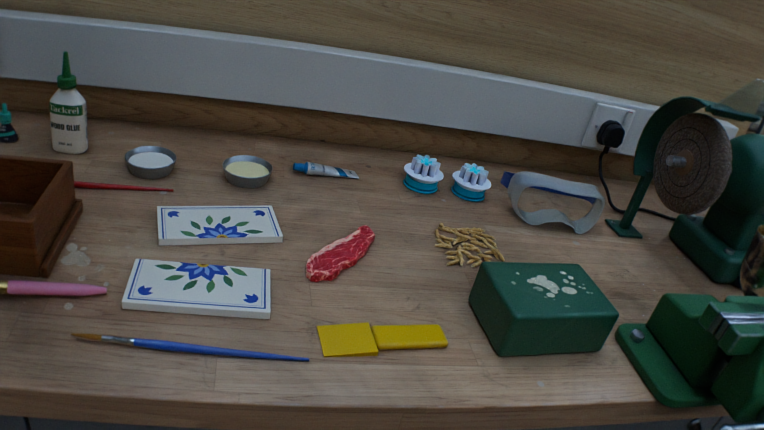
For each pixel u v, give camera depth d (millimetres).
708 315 533
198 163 839
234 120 955
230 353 519
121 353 495
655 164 847
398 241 759
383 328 588
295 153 933
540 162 1092
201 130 942
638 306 734
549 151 1082
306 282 644
